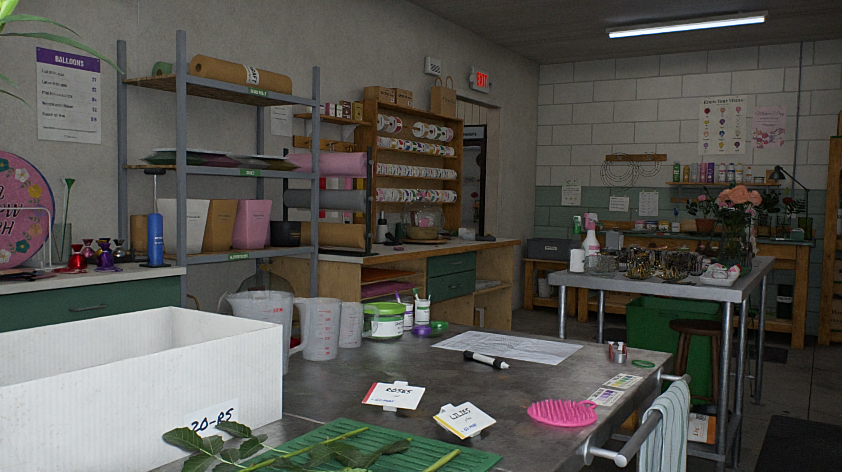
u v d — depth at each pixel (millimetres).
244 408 937
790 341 5812
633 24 5559
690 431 2643
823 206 5990
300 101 3435
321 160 3692
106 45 2978
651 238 6097
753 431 3515
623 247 3465
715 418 2740
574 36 6018
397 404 1042
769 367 4882
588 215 2954
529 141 7213
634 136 6838
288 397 1107
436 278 4244
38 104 2732
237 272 3716
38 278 2318
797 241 5543
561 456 882
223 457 759
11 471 668
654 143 6737
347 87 4468
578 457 921
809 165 6034
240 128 3679
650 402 1462
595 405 1080
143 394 795
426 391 1159
